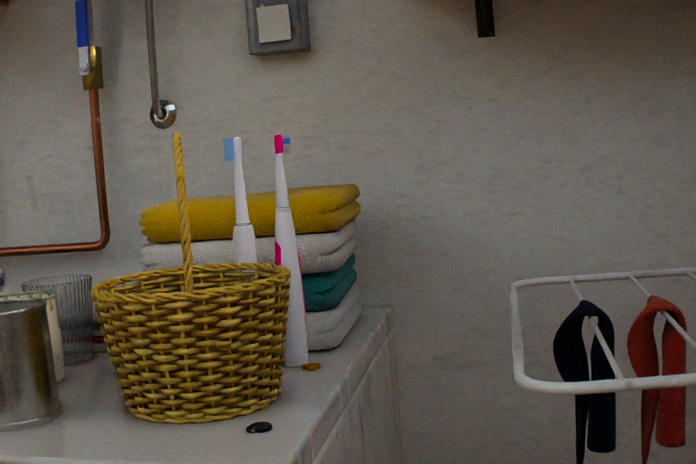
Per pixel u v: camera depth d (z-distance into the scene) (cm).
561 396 121.7
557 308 120.5
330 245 95.6
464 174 120.8
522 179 119.5
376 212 123.6
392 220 123.3
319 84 123.0
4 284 135.4
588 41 115.8
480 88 119.2
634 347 86.6
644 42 114.4
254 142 125.6
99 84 125.3
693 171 115.1
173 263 97.2
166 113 127.2
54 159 131.5
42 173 132.1
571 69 116.7
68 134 130.6
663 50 114.1
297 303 91.0
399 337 124.9
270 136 125.1
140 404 75.5
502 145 119.5
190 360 72.0
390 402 116.1
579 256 119.2
